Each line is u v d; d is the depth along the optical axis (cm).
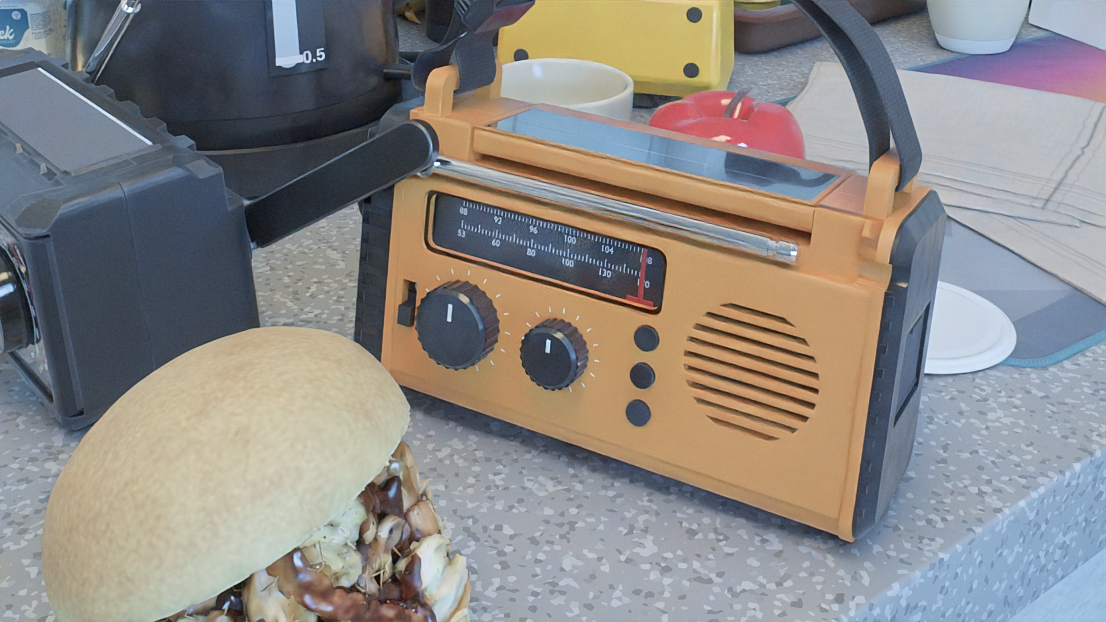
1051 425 40.4
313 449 25.1
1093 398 42.0
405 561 27.4
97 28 56.5
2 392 41.0
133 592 23.8
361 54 59.2
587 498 36.4
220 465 24.5
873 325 32.7
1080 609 50.2
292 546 24.3
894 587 33.2
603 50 66.2
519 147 37.6
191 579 23.7
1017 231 53.6
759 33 77.3
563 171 37.1
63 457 37.8
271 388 25.8
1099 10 80.9
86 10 56.9
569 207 37.0
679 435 35.5
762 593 32.8
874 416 33.0
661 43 65.5
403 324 39.1
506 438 39.1
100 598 24.1
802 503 34.1
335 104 58.3
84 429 39.1
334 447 25.3
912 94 68.4
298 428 25.2
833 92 69.8
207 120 55.9
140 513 24.2
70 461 26.6
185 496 24.2
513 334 37.6
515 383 37.8
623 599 32.5
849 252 33.4
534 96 57.3
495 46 79.0
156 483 24.4
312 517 24.6
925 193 35.6
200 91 55.6
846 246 33.4
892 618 33.4
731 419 34.8
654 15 65.4
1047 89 72.7
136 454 25.1
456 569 28.1
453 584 27.6
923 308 35.4
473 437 39.2
